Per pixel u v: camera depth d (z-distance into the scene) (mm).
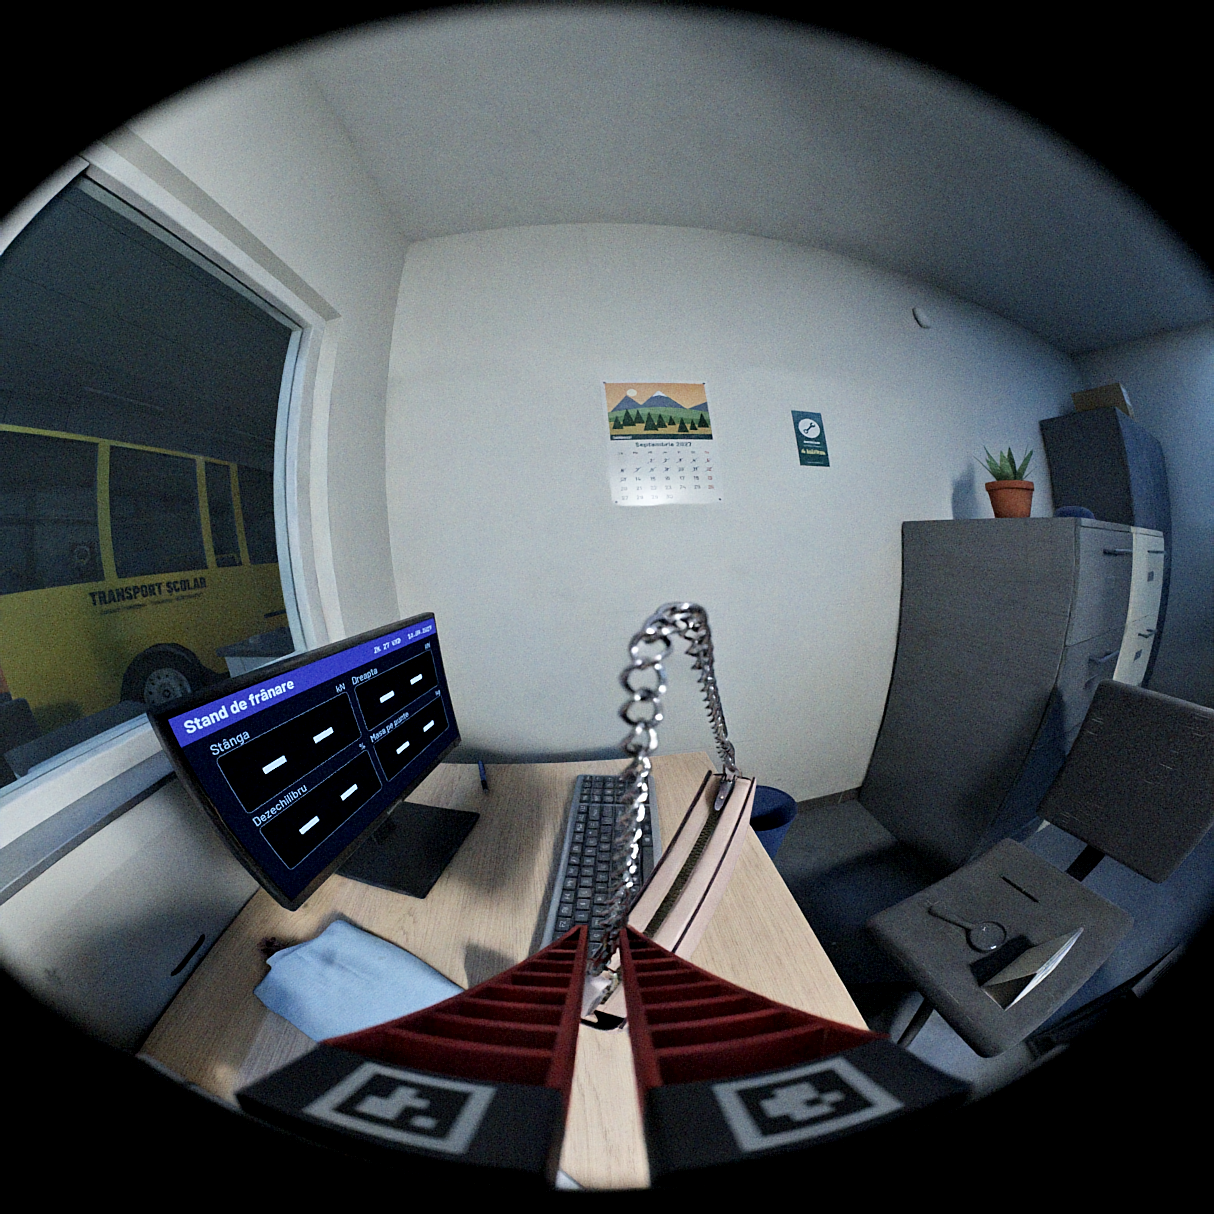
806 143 300
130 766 249
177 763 192
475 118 272
